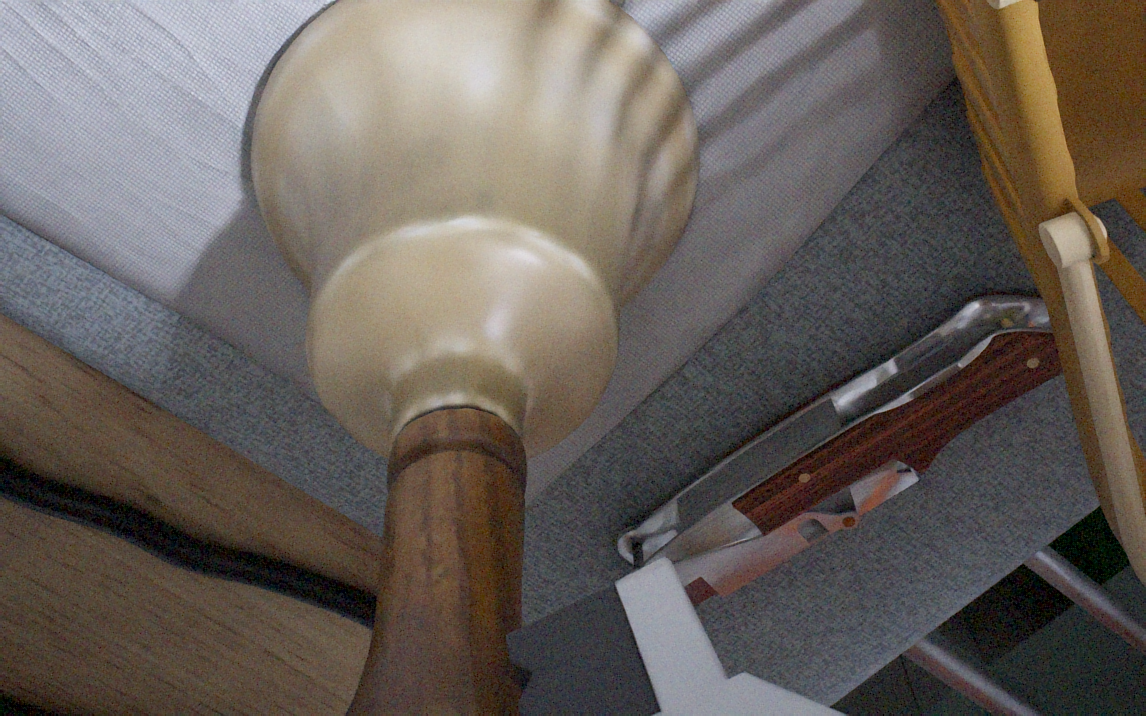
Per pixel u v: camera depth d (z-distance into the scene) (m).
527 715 0.072
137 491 0.247
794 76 0.189
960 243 0.207
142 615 0.263
